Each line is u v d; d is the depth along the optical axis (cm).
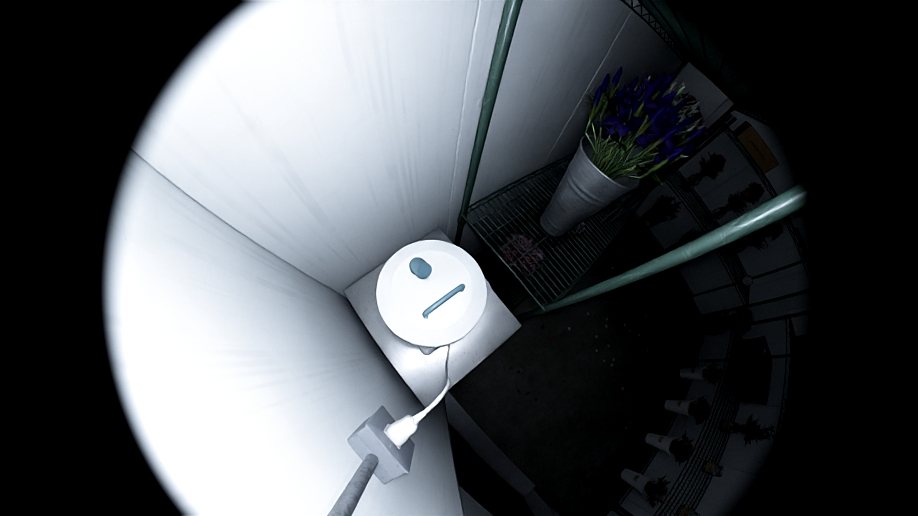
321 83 16.3
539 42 26.1
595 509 107.1
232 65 8.2
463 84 28.7
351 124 23.8
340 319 48.5
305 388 19.9
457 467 70.5
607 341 151.4
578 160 42.7
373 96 22.2
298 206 28.7
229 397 10.0
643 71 53.1
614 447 125.3
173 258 9.8
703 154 98.9
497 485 92.0
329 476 13.5
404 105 26.5
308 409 17.9
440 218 68.9
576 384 138.0
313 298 39.9
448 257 38.0
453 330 34.6
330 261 46.7
